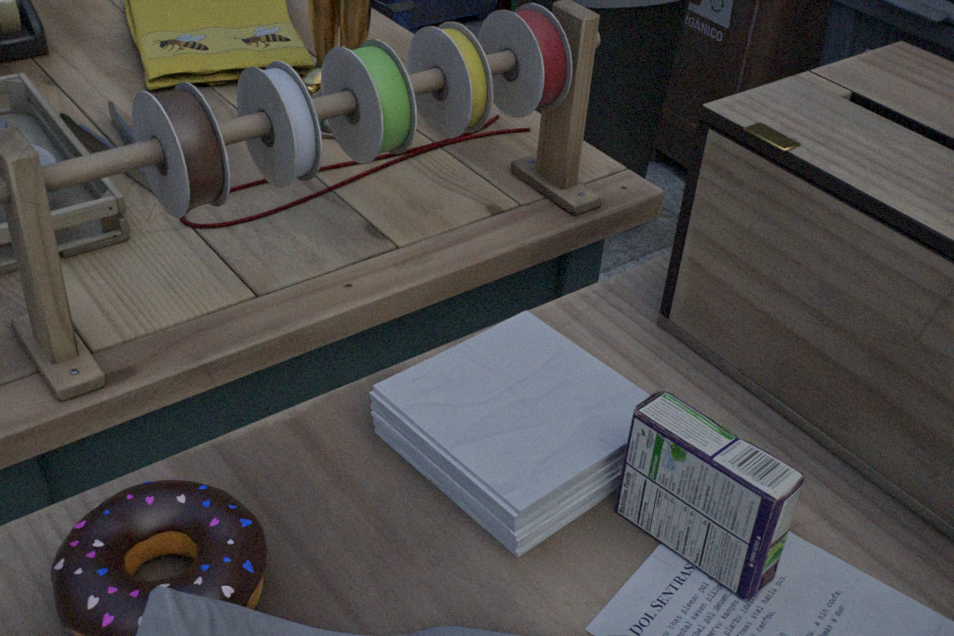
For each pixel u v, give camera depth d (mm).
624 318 736
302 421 637
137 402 736
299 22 1229
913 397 581
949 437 571
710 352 699
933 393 570
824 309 611
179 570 546
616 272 2297
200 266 842
